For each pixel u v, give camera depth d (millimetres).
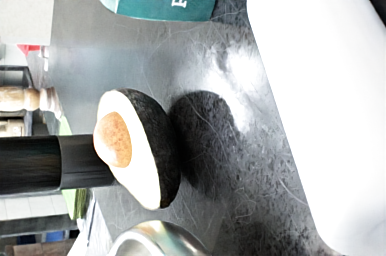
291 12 162
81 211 1307
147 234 261
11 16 711
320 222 130
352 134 126
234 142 279
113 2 277
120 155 331
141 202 329
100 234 1062
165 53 362
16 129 4251
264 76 251
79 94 591
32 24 729
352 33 147
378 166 118
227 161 286
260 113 255
